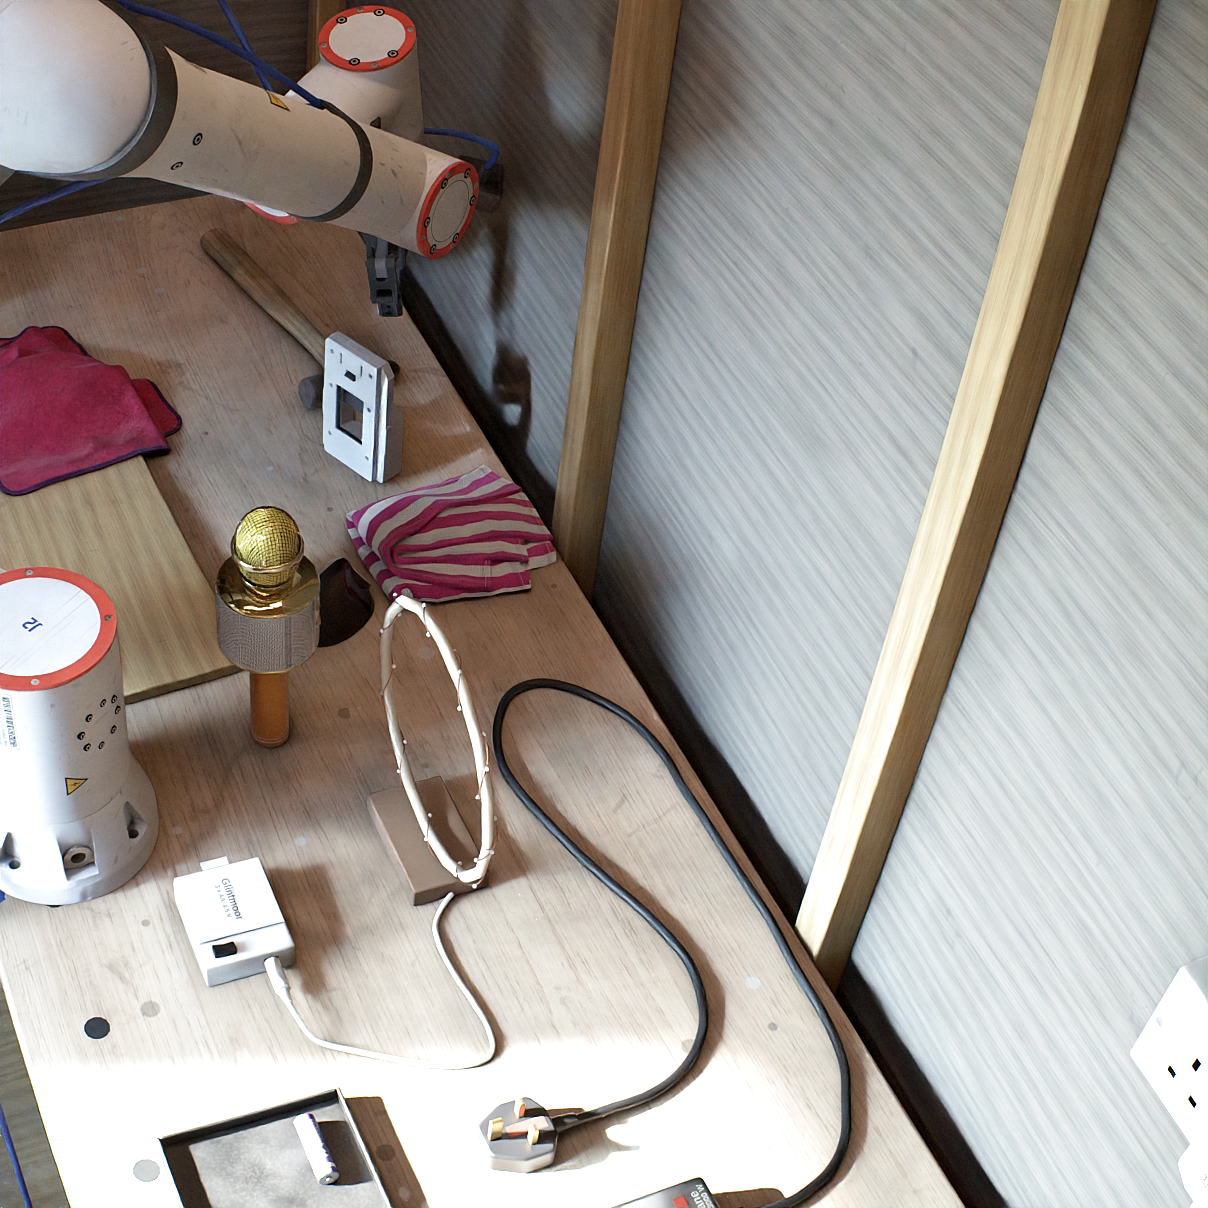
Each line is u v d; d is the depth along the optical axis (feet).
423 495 5.329
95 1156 3.790
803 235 3.960
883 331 3.755
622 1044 4.169
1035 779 3.587
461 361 6.147
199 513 5.328
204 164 3.610
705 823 4.656
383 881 4.439
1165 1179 3.392
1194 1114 3.090
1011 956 3.792
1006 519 3.499
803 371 4.095
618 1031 4.194
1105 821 3.392
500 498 5.423
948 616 3.648
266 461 5.528
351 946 4.288
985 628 3.646
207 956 4.125
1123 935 3.402
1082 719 3.400
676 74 4.320
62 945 4.185
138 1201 3.724
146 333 5.940
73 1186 3.727
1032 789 3.603
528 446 5.748
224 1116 3.910
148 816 4.377
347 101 4.656
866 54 3.565
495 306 5.751
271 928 4.204
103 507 5.246
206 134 3.542
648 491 5.000
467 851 4.461
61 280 6.119
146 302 6.067
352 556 5.264
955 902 3.965
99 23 3.326
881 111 3.568
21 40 3.262
